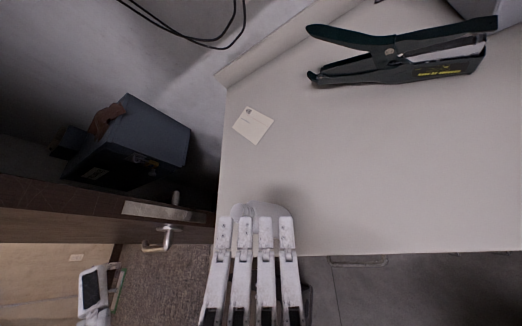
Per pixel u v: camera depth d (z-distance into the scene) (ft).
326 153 1.072
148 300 6.070
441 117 0.823
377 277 3.076
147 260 6.910
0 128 2.511
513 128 0.686
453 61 0.785
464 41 0.731
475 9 0.815
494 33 0.825
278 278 3.875
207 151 3.308
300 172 1.123
